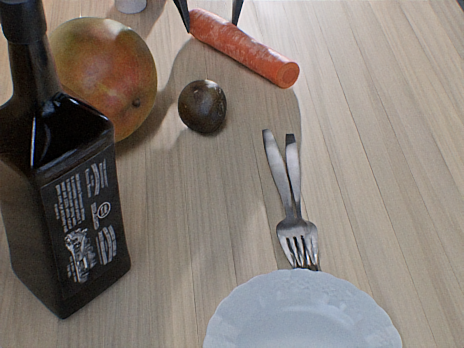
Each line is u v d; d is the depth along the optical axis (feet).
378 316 2.097
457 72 3.035
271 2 3.454
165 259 2.321
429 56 3.121
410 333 2.117
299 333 2.096
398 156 2.666
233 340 2.059
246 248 2.352
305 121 2.815
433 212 2.462
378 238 2.380
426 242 2.366
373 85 2.977
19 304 2.201
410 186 2.553
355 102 2.898
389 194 2.525
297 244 2.320
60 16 3.373
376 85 2.977
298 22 3.326
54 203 1.905
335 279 2.192
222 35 3.071
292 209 2.438
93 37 2.529
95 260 2.127
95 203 2.021
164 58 3.128
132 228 2.418
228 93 2.947
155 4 3.447
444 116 2.829
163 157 2.671
